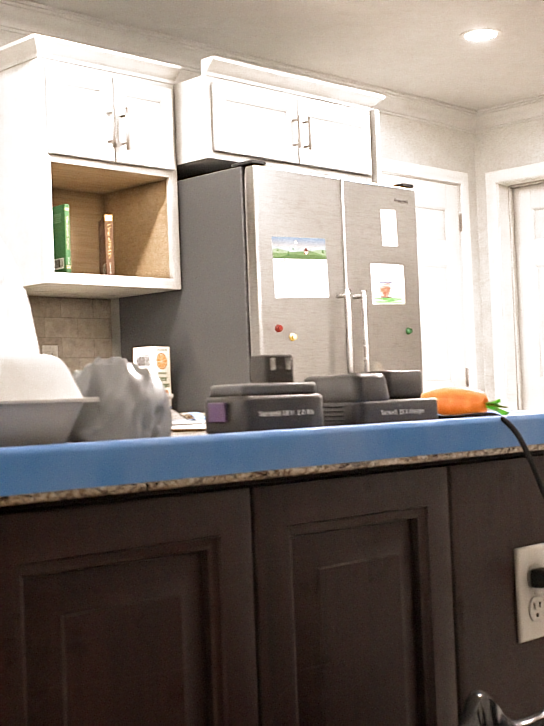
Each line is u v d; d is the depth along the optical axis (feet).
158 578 3.634
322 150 15.851
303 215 14.490
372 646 4.271
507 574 4.861
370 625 4.269
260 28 16.139
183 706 3.644
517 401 21.491
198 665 3.738
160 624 3.597
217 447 3.637
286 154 15.326
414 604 4.501
